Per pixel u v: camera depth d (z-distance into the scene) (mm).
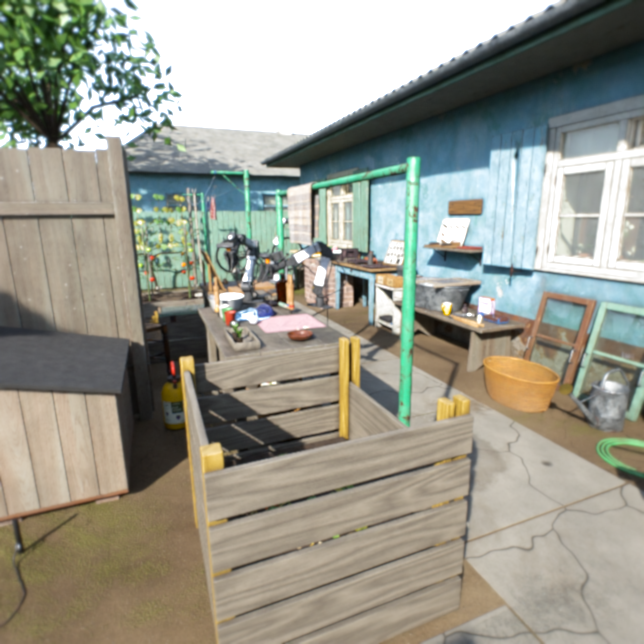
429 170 4822
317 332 2226
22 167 2384
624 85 2815
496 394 3209
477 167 4124
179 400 2685
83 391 1812
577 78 3108
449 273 4670
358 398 1920
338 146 6540
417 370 3746
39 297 2548
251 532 1070
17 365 1899
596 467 2271
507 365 3314
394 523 1259
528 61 3045
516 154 3680
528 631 1377
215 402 1817
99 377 1956
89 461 1930
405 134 5191
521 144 3500
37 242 2486
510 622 1409
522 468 2269
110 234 2621
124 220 2565
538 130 3350
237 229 8615
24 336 2308
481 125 4023
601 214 3013
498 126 3834
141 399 2826
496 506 1973
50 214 2456
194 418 1290
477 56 3034
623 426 2663
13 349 2083
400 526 1263
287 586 1150
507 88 3679
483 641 1346
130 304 2677
